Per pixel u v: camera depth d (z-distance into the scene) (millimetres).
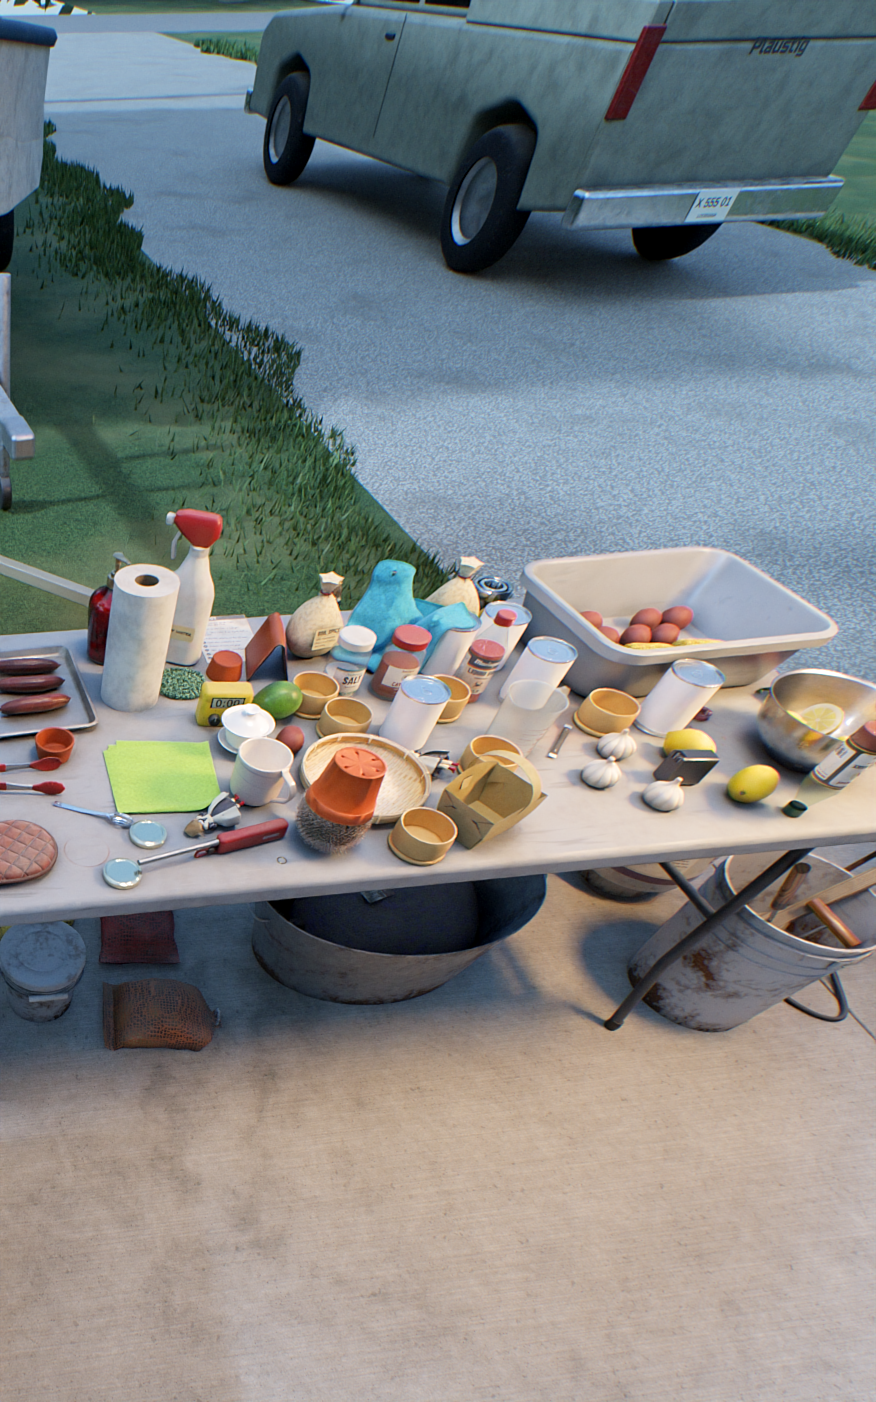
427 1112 1740
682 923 1797
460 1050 1836
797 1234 1574
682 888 1646
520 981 1956
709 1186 1635
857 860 2204
